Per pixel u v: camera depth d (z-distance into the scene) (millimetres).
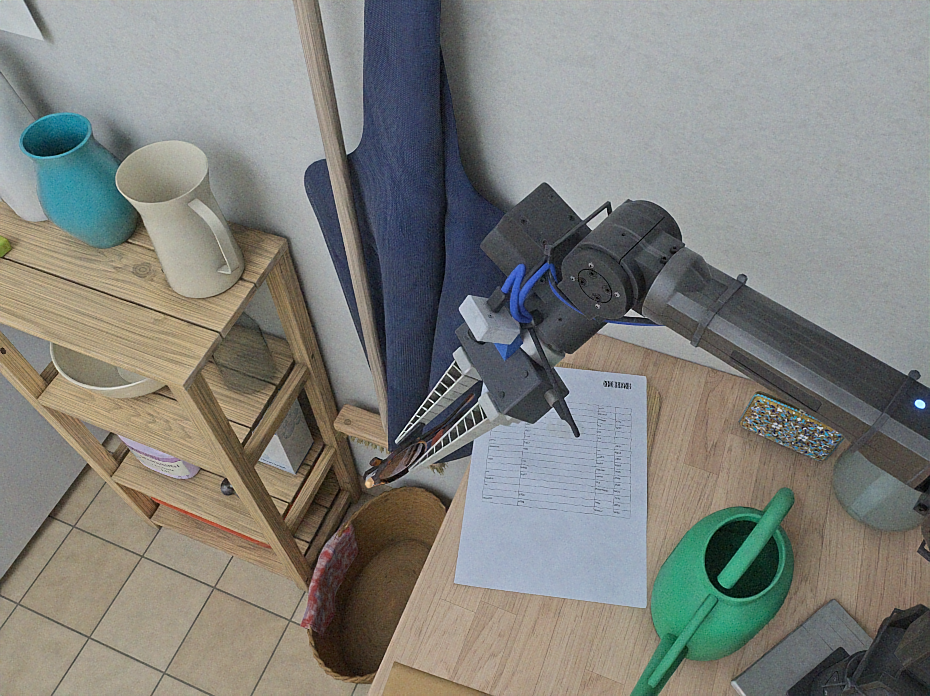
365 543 1717
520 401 598
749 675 766
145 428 1279
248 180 1054
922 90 610
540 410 624
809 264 793
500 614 814
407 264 900
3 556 1713
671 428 938
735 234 799
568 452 917
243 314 1383
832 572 834
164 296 1055
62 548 1806
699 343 507
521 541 859
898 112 631
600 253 510
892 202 699
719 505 880
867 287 788
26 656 1669
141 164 960
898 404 447
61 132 1022
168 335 1017
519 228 566
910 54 592
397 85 717
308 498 1551
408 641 800
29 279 1075
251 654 1664
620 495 884
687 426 939
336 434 1572
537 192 578
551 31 695
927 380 859
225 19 836
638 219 522
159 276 1075
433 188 812
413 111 728
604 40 682
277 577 1760
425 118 733
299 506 1538
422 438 698
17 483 1684
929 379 857
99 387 1202
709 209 787
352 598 1723
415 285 929
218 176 1074
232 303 1046
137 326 1026
